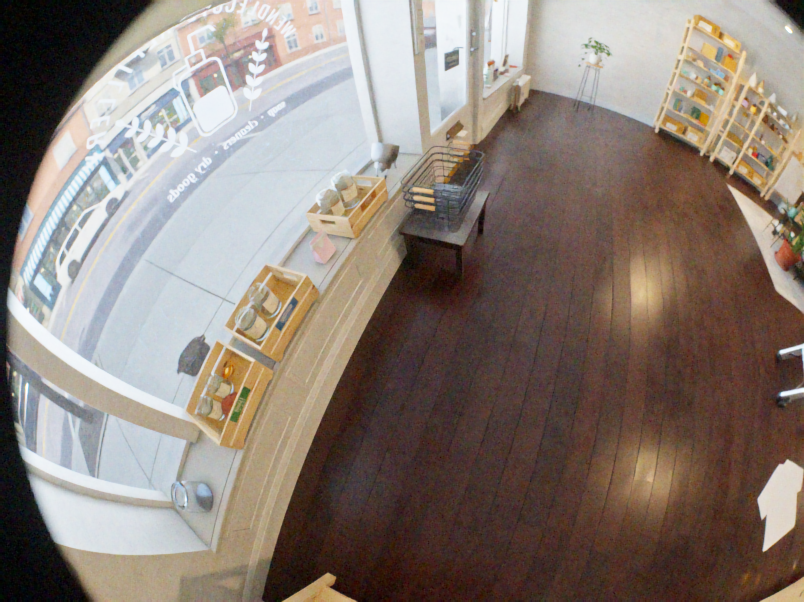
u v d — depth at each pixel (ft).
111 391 1.080
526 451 3.753
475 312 4.740
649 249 5.532
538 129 8.133
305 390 3.461
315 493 3.421
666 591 2.499
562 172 6.770
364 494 3.464
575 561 2.991
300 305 2.857
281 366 2.742
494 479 3.588
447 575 2.967
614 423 3.884
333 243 3.513
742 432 3.594
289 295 3.081
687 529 2.973
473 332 4.576
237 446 2.218
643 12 4.549
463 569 3.010
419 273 5.111
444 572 2.988
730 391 3.990
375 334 4.564
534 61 9.431
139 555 0.687
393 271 5.029
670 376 4.189
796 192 6.329
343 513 3.320
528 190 6.292
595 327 4.617
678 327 4.626
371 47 2.675
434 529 3.275
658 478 3.442
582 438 3.807
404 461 3.695
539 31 7.762
